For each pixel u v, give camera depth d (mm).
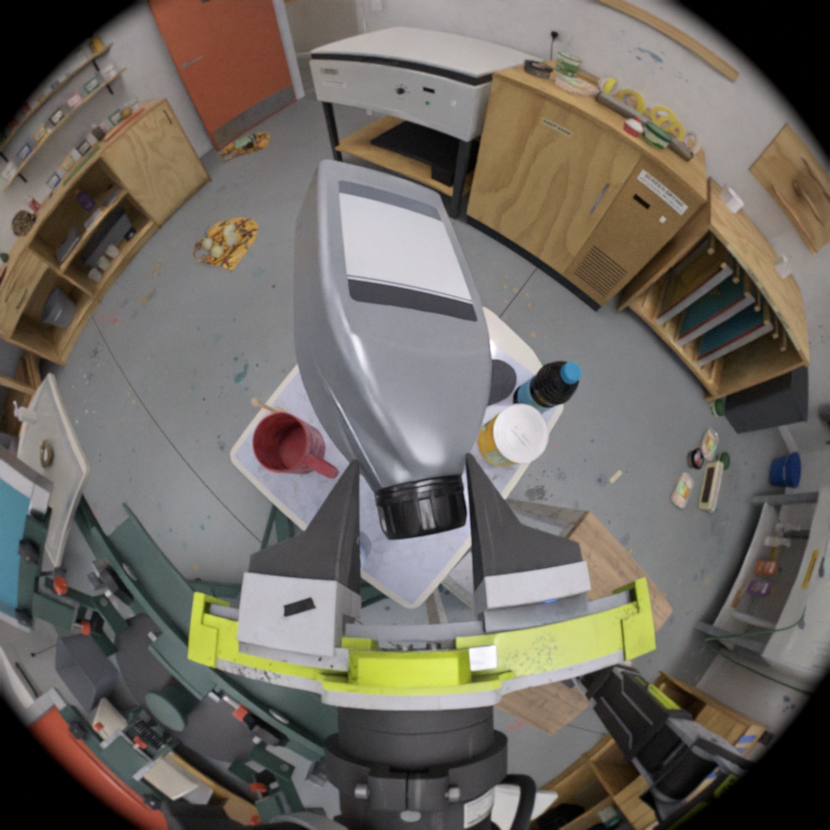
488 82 780
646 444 1364
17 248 688
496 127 909
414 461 137
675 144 566
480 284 1516
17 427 1121
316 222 155
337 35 1856
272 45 1202
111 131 848
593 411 1396
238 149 1792
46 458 479
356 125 1822
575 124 695
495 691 68
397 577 471
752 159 465
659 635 1152
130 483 1328
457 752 59
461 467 151
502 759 59
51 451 502
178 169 1407
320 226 151
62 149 637
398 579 470
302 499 494
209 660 88
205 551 1274
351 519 133
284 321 1483
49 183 692
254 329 1478
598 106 638
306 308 161
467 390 156
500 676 80
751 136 366
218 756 326
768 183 473
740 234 683
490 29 767
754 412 1127
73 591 322
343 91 1038
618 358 1448
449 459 144
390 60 775
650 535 1275
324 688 72
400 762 56
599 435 1375
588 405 1402
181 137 1216
